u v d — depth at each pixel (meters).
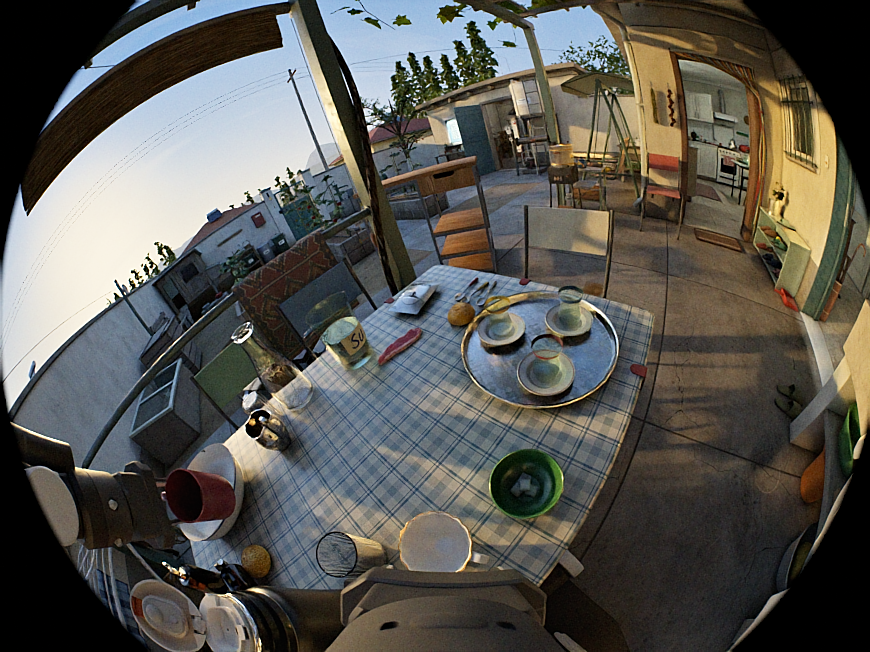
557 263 2.099
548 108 2.239
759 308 0.950
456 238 2.434
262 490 0.401
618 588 0.434
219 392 0.791
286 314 0.962
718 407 0.752
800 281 0.661
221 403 0.795
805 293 0.594
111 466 0.630
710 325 1.094
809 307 0.559
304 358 1.283
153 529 0.100
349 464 0.427
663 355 1.114
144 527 0.089
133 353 1.791
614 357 0.424
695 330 1.126
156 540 0.099
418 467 0.397
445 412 0.472
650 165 1.934
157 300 3.308
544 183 4.410
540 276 2.016
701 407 0.807
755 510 0.296
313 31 0.582
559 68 3.449
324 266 1.103
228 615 0.056
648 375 1.070
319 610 0.109
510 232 2.855
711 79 1.611
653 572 0.414
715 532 0.374
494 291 0.731
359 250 3.439
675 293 1.404
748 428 0.576
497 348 0.557
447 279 0.857
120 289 1.779
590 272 1.874
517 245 2.553
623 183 3.613
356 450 0.449
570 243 0.960
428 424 0.460
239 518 0.345
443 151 7.384
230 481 0.420
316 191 6.508
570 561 0.499
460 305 0.660
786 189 0.672
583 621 0.326
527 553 0.246
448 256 2.207
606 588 0.456
